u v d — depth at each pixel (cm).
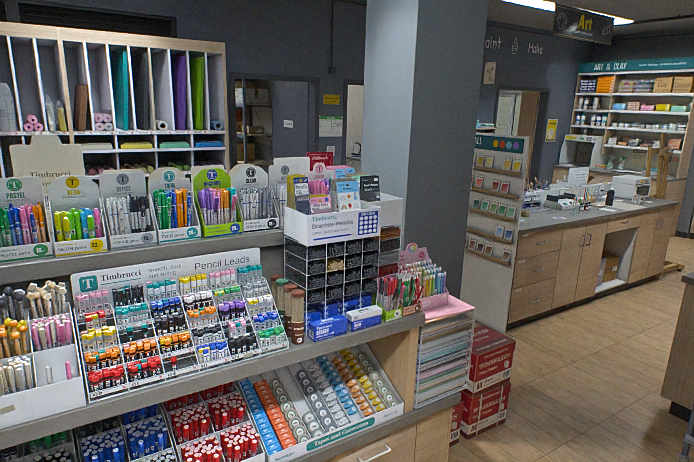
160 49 404.2
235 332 155.9
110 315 153.8
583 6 568.0
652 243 512.0
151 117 409.9
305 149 592.3
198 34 471.3
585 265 447.5
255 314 163.0
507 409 302.6
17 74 399.0
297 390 199.1
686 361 289.9
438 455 224.8
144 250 151.8
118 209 150.0
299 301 162.2
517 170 369.3
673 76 716.6
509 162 375.6
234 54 494.7
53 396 124.8
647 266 518.4
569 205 461.8
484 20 238.7
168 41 397.5
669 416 300.4
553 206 464.0
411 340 194.9
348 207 181.1
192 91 440.5
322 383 201.3
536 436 278.4
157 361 140.2
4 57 391.8
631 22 640.1
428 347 205.1
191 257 159.5
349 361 216.4
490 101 714.3
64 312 137.8
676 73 712.9
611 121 782.9
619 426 289.4
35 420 123.4
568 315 443.8
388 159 246.3
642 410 305.7
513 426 286.6
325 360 211.8
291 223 170.9
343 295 175.9
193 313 152.1
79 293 143.4
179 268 158.2
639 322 433.5
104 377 134.8
